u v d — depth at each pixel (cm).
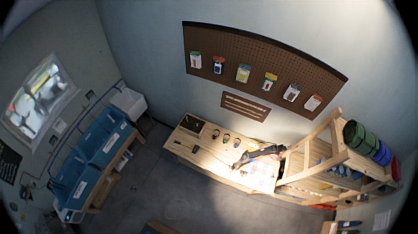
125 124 174.2
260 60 80.0
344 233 57.1
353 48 35.7
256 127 137.0
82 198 108.3
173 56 114.8
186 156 140.5
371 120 48.3
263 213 160.2
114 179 180.4
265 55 75.4
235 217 160.1
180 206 171.2
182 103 169.6
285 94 82.9
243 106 122.6
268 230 139.9
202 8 69.5
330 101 68.7
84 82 130.7
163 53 116.9
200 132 147.2
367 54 29.5
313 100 72.1
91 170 125.8
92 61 130.7
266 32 64.7
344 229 70.3
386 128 35.3
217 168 132.7
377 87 33.1
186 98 157.0
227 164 135.4
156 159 218.2
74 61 103.8
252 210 165.4
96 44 124.6
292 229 132.3
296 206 158.4
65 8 54.5
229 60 91.9
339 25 34.0
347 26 30.4
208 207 171.6
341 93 59.7
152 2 76.1
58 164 105.0
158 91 175.1
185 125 153.6
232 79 104.1
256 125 134.5
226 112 142.2
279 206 164.0
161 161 216.5
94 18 100.4
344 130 58.4
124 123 171.5
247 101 115.4
